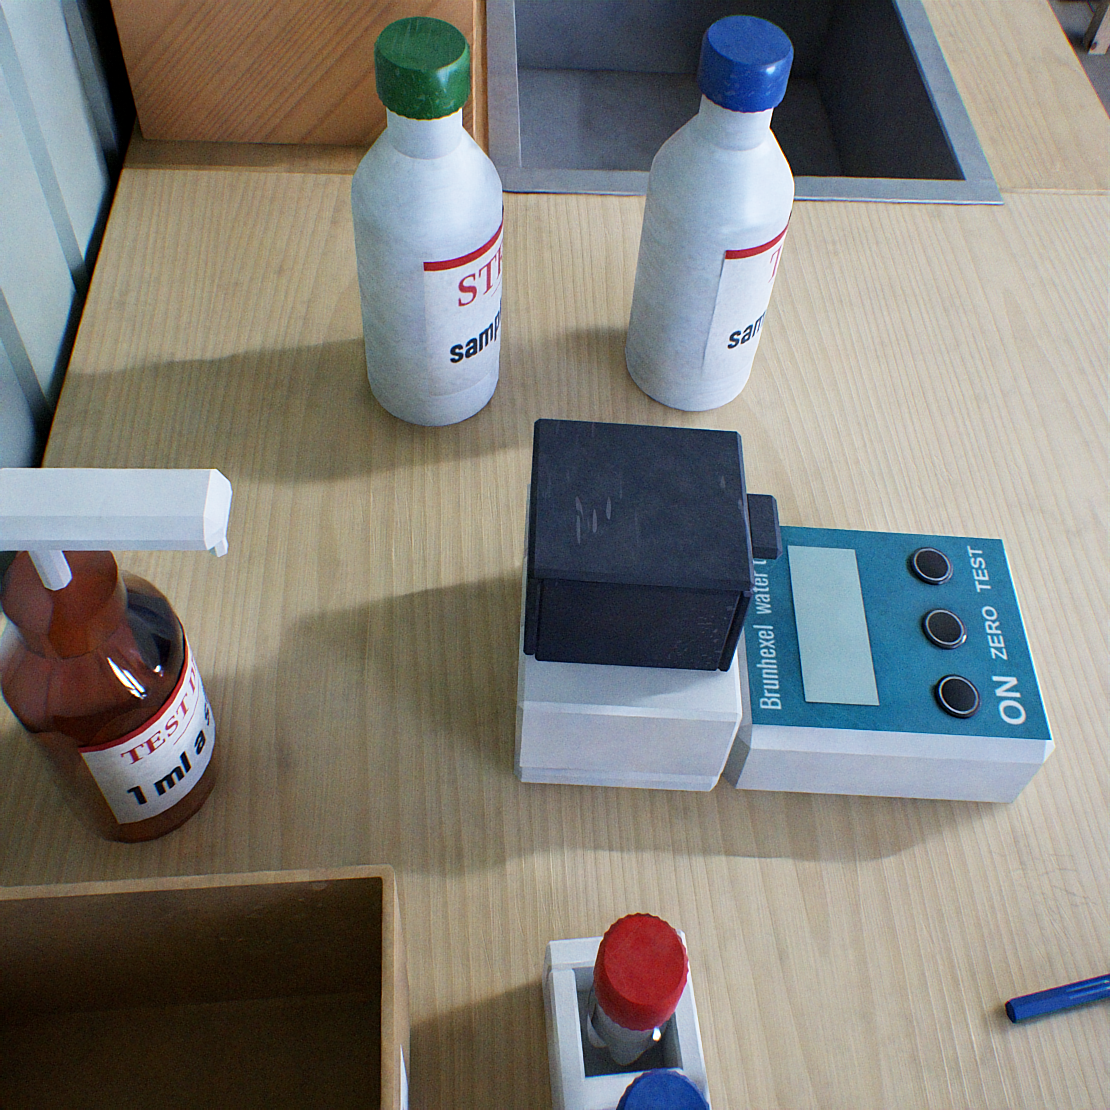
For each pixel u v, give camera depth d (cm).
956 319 56.1
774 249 45.3
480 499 47.6
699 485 35.8
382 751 40.8
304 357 51.5
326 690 42.1
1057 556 48.1
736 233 43.7
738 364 49.5
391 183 41.5
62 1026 34.5
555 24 84.7
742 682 39.0
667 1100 27.8
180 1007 34.9
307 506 46.8
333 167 59.3
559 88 86.0
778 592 41.0
